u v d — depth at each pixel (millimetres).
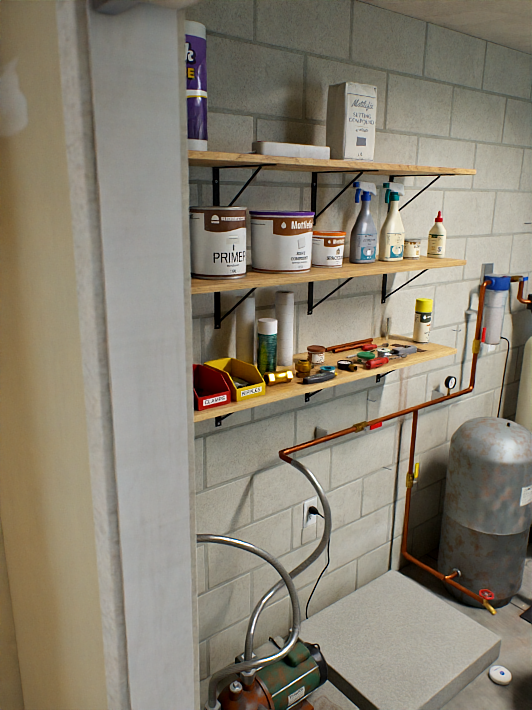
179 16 755
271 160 1487
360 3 1951
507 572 2538
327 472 2374
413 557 2702
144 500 879
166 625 960
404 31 2106
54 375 997
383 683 2086
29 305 1049
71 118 729
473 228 2646
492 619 2553
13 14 880
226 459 2016
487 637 2312
